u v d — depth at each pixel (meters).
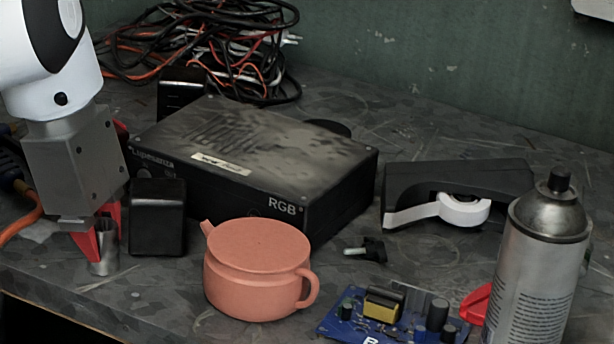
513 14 1.293
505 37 1.313
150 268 1.109
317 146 1.161
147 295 1.073
